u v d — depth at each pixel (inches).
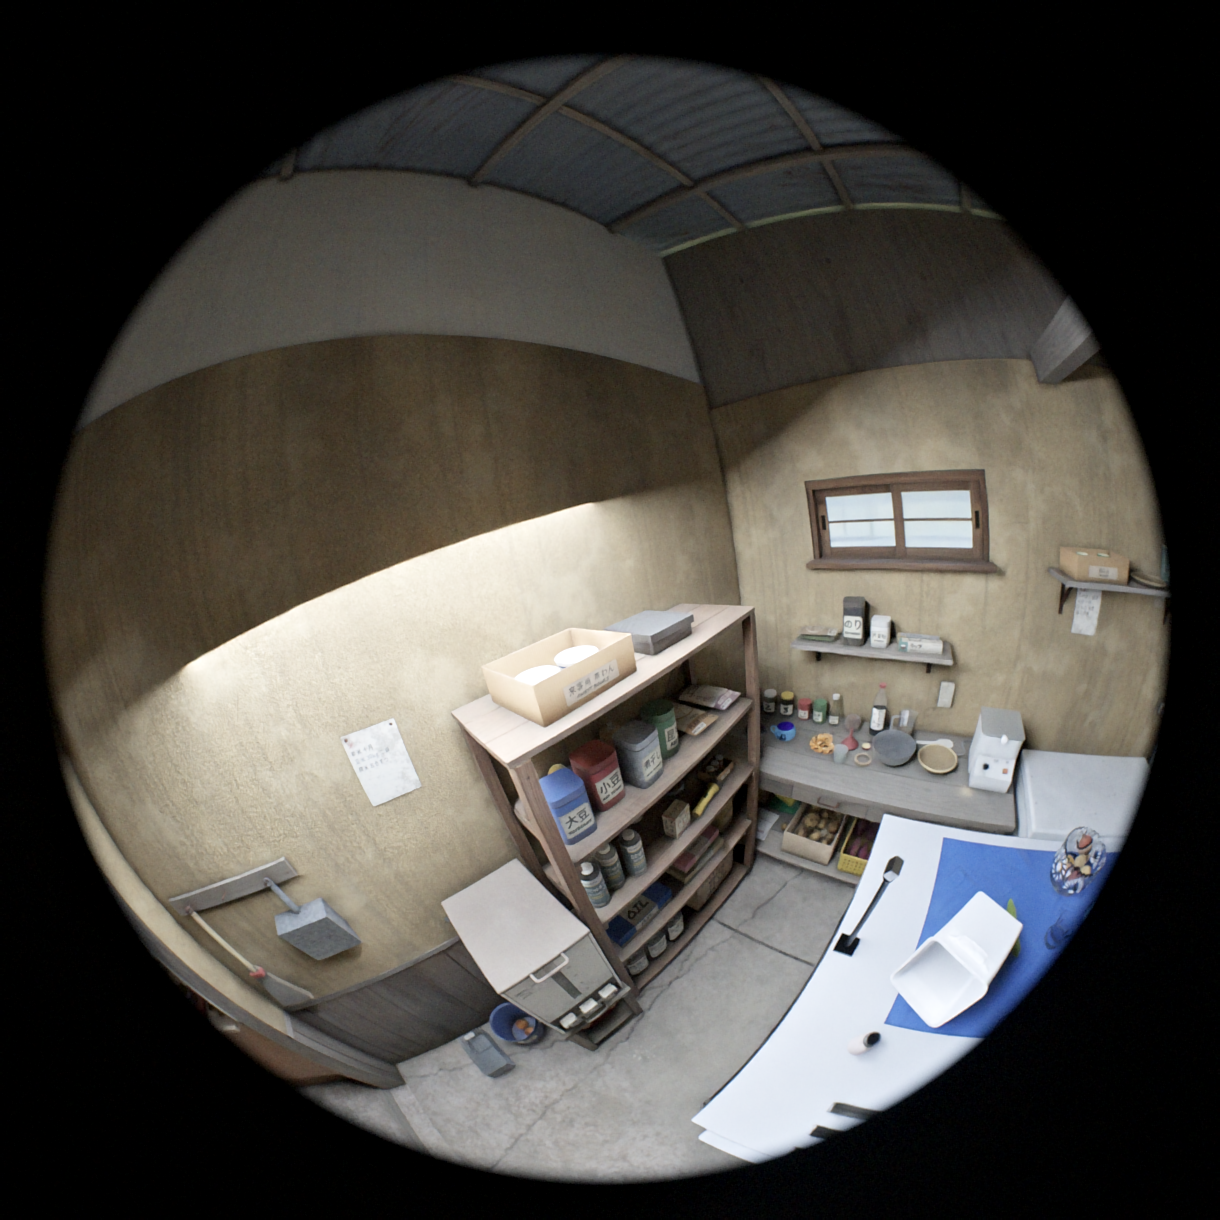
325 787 24.81
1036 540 25.64
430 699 32.58
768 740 62.30
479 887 33.32
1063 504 19.75
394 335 25.40
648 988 40.79
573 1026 26.44
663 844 42.52
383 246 20.89
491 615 36.80
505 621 37.96
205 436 14.72
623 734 37.93
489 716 31.30
